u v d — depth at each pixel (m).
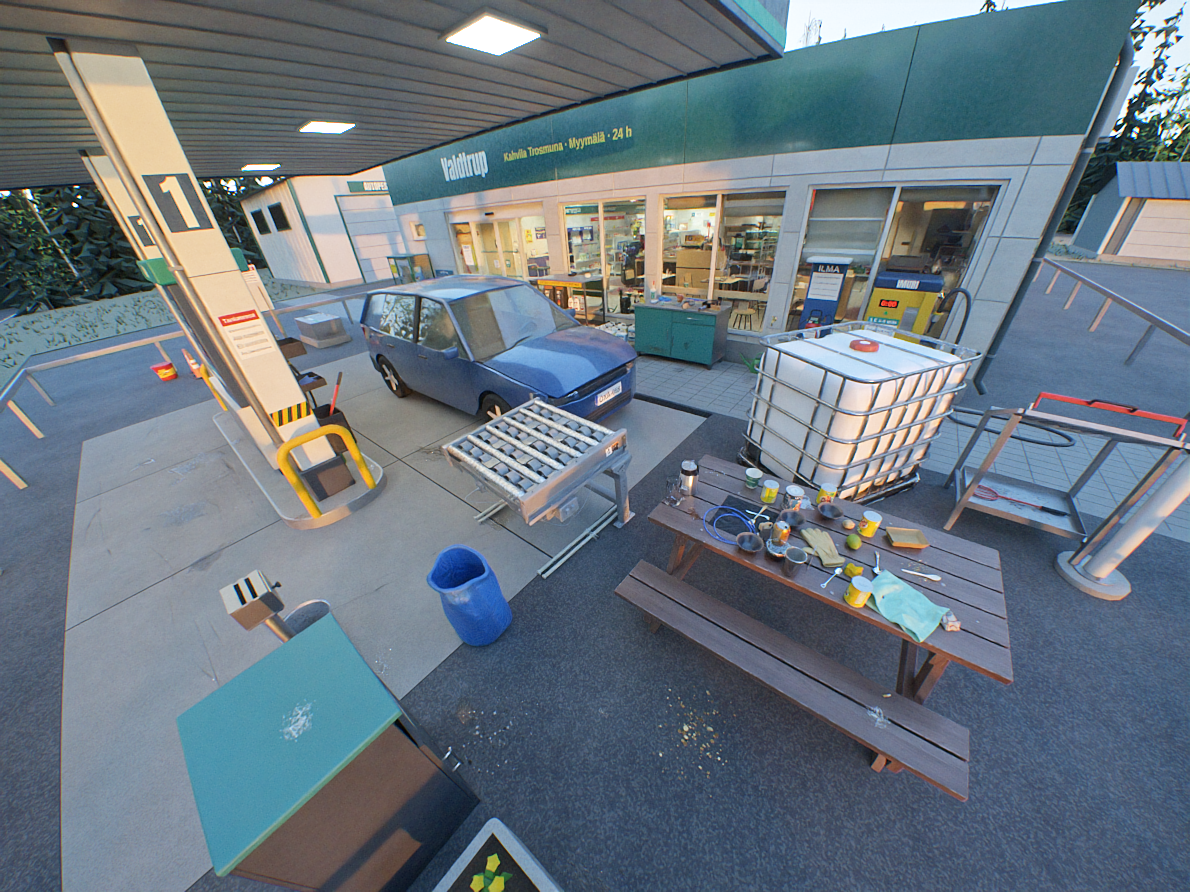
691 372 5.498
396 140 4.583
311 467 3.042
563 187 6.094
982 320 3.770
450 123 4.035
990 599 1.421
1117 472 3.074
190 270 2.144
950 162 3.371
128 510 3.360
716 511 1.956
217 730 0.938
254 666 1.091
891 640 2.019
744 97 4.104
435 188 7.991
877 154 3.668
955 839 1.320
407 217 9.115
